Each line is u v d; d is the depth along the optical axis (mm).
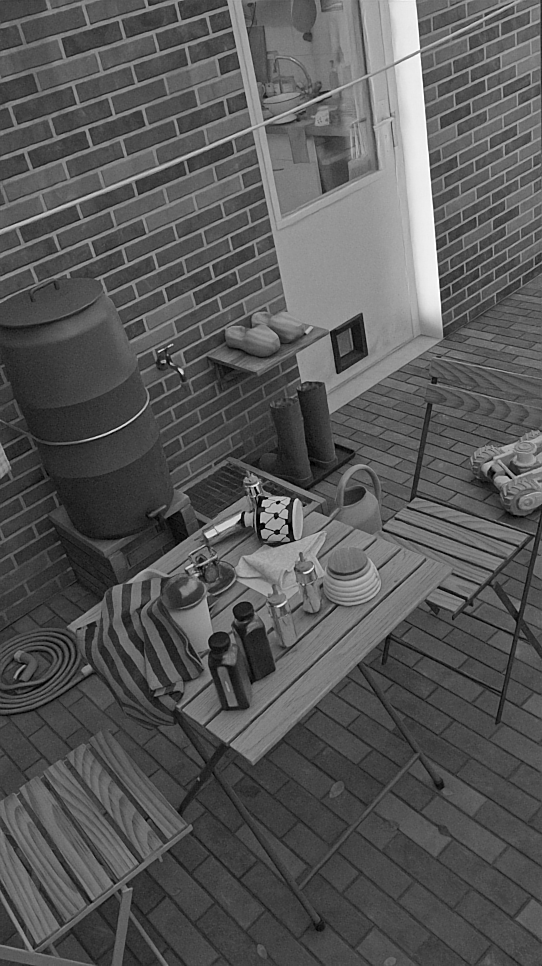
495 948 1841
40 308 2426
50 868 1649
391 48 3582
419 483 3256
